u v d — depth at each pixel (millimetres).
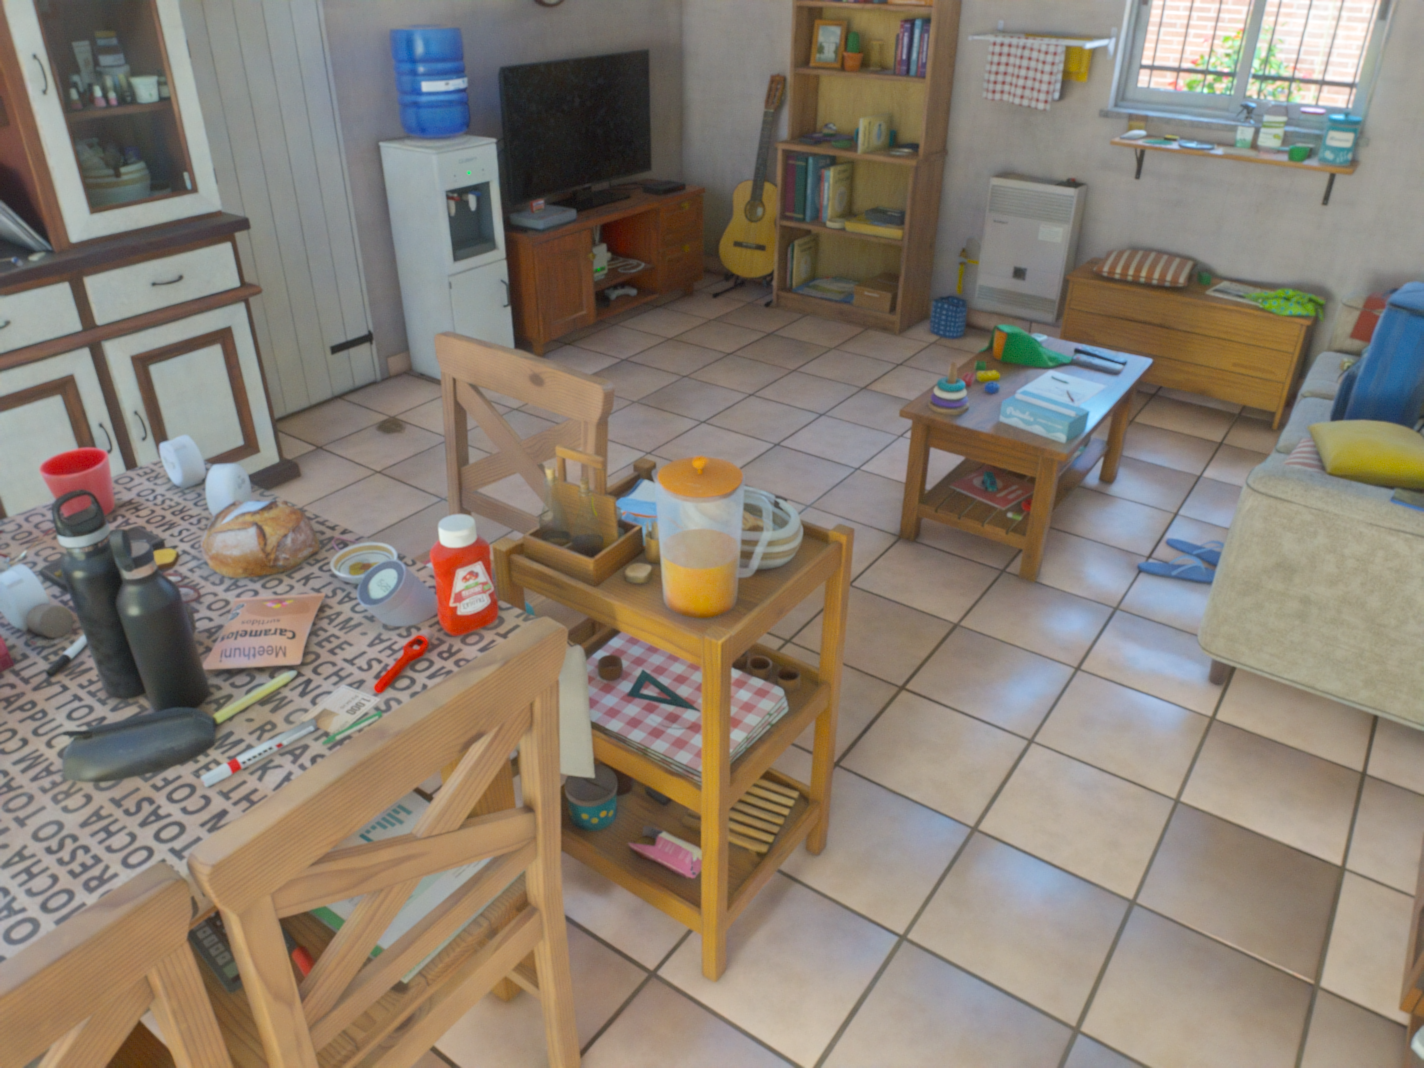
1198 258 4222
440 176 3780
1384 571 2181
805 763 2330
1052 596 2924
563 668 1515
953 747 2378
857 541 3183
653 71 5116
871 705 2507
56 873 1065
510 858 1337
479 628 1455
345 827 1025
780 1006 1796
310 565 1598
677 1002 1801
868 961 1876
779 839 1963
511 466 2095
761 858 1922
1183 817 2187
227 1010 1285
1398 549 2148
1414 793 2247
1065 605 2885
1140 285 4035
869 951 1895
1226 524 3290
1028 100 4102
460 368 2080
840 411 4047
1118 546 3167
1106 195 4333
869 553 3122
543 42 4473
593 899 1995
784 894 2009
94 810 1144
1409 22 3492
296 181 3701
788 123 4777
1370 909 1971
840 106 4847
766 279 5153
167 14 2767
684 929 1936
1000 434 2830
